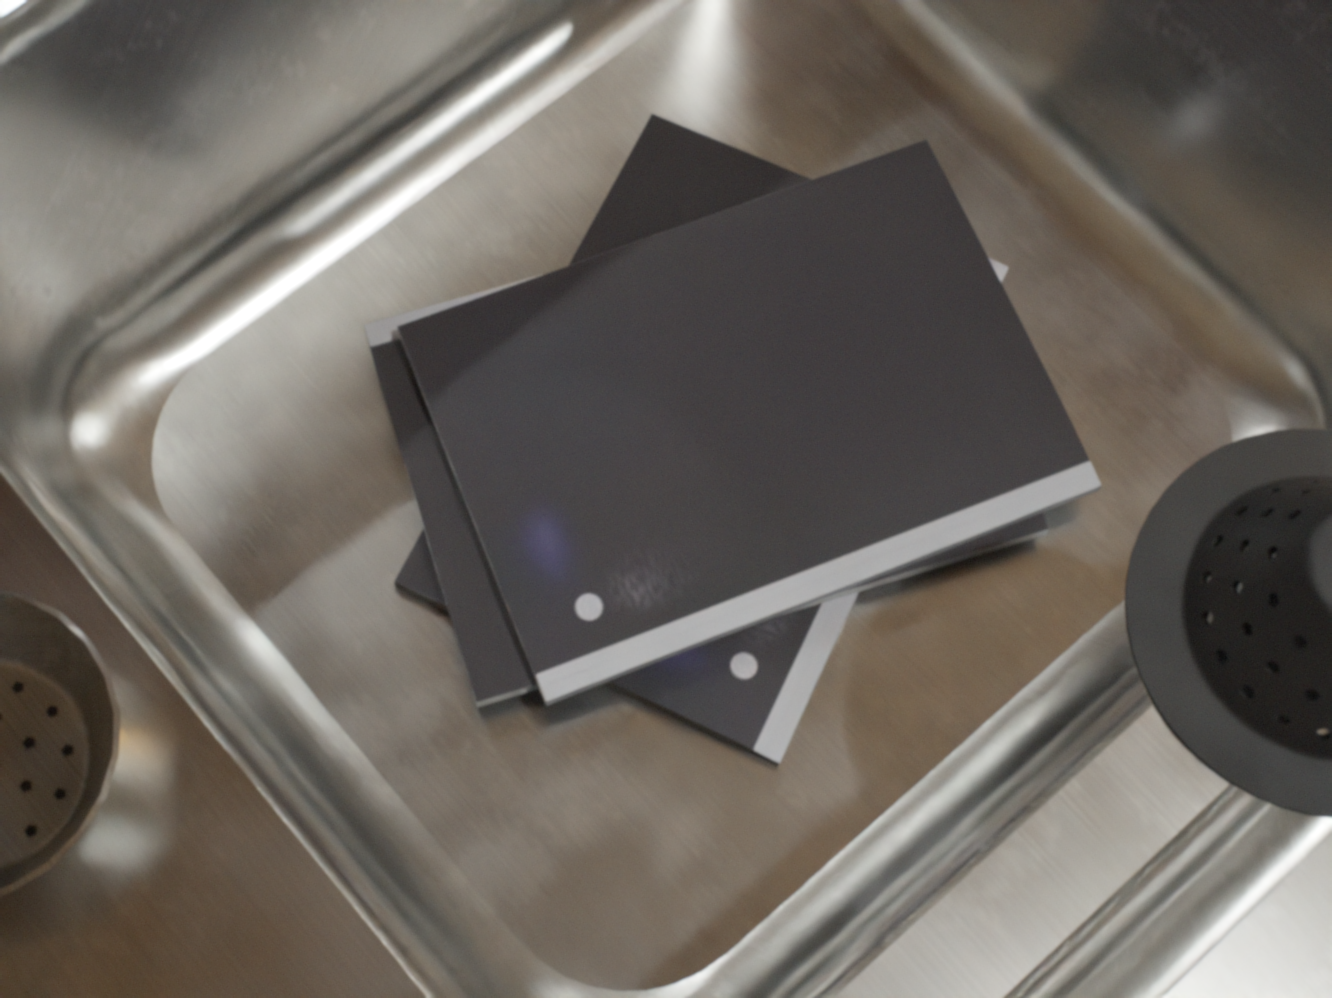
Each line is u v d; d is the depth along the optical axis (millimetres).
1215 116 733
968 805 721
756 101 827
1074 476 752
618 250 778
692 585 733
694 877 717
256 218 780
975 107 823
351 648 743
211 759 542
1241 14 691
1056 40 779
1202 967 711
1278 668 560
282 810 540
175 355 777
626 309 769
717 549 737
